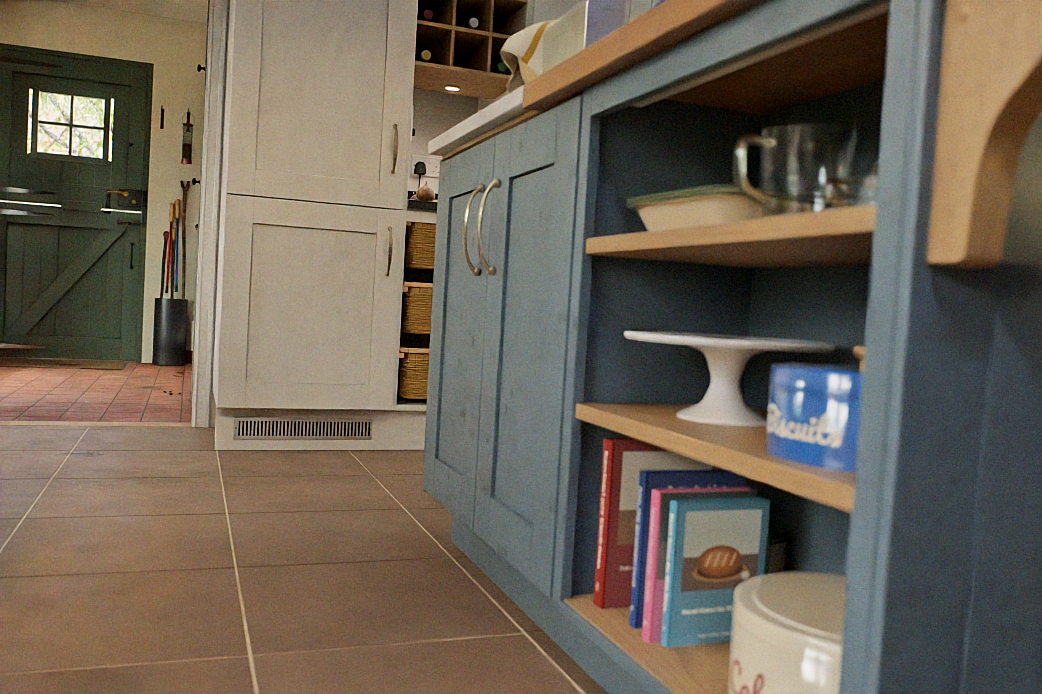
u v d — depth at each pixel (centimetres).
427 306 323.8
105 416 363.1
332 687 125.7
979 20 65.9
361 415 319.9
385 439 323.6
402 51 311.4
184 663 130.5
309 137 302.8
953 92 67.9
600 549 128.1
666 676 105.0
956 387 72.0
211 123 343.6
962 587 73.7
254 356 301.2
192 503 227.0
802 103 130.1
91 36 593.0
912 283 69.7
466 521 174.0
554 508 133.3
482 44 331.6
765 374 136.1
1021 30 62.4
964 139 66.8
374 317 314.2
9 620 142.3
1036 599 77.0
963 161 66.8
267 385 302.7
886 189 72.2
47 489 232.1
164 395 443.4
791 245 93.4
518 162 153.9
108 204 602.7
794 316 130.1
